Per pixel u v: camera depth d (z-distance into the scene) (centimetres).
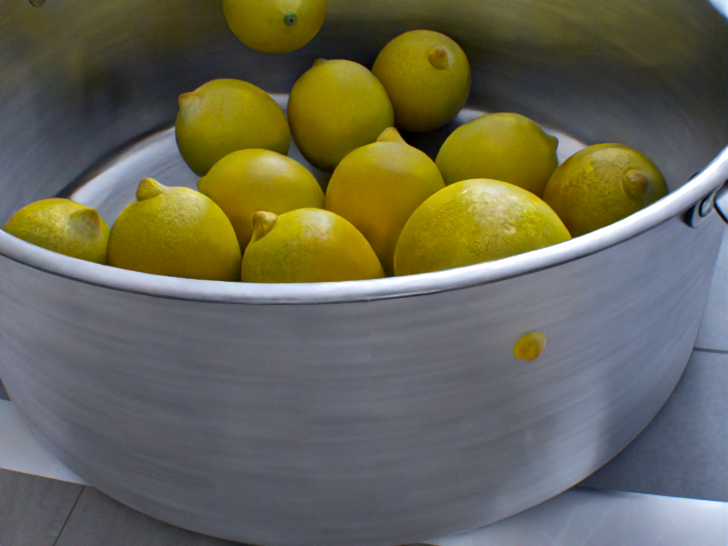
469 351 27.7
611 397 32.8
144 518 36.2
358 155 44.3
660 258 29.6
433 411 29.0
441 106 54.1
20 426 40.0
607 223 42.5
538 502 34.6
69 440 34.5
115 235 40.4
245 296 24.8
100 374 29.8
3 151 46.5
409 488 31.4
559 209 44.1
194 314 26.4
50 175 51.5
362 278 39.7
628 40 48.6
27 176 49.3
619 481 36.7
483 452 31.0
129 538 35.5
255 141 49.9
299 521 32.4
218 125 49.1
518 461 32.1
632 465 37.3
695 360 41.9
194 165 50.8
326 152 51.5
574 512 35.4
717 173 28.6
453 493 32.1
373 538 33.1
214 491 32.0
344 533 32.8
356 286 24.9
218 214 41.5
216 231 40.7
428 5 56.9
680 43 44.3
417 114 54.4
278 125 51.1
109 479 34.5
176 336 27.2
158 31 54.7
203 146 49.5
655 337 32.7
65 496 37.2
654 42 46.6
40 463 38.4
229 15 52.1
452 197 29.8
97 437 32.7
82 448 34.1
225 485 31.6
